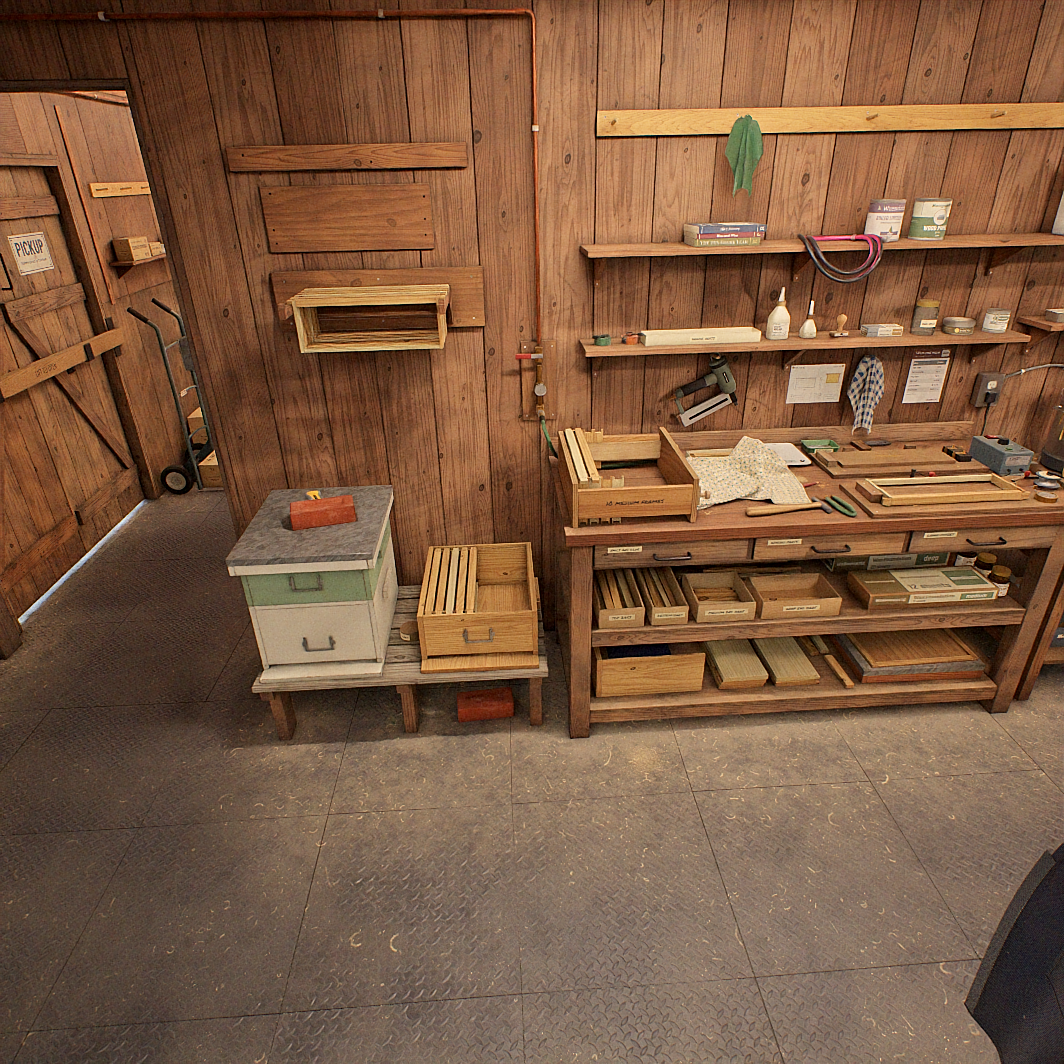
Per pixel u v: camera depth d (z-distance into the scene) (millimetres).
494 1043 1668
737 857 2105
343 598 2331
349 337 2379
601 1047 1656
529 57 2153
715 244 2270
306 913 1971
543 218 2366
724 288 2509
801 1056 1632
